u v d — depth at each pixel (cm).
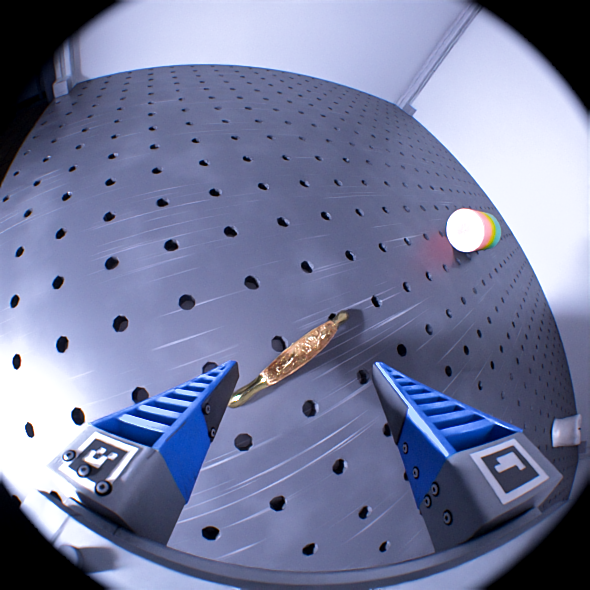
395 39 41.5
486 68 36.5
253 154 24.5
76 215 14.5
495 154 51.7
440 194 39.1
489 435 5.2
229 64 40.2
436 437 5.2
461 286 28.0
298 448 13.9
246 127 26.9
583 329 38.1
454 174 51.9
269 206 21.7
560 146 30.2
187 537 8.8
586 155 23.2
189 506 10.0
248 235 19.5
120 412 5.9
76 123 18.3
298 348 14.6
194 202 19.1
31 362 9.3
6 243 10.5
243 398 13.4
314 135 31.4
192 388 8.8
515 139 42.9
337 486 13.4
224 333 15.6
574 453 30.1
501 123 44.3
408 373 19.2
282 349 17.7
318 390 16.1
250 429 13.5
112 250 14.8
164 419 6.4
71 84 20.3
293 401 15.2
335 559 10.4
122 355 12.5
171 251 17.8
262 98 33.3
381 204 28.5
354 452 14.8
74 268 13.1
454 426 6.0
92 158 17.2
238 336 15.8
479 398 21.2
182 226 17.7
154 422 5.8
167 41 26.8
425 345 21.2
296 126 31.1
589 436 30.5
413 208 31.5
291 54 42.9
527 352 30.4
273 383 13.9
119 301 13.7
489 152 53.3
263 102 32.5
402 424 7.4
